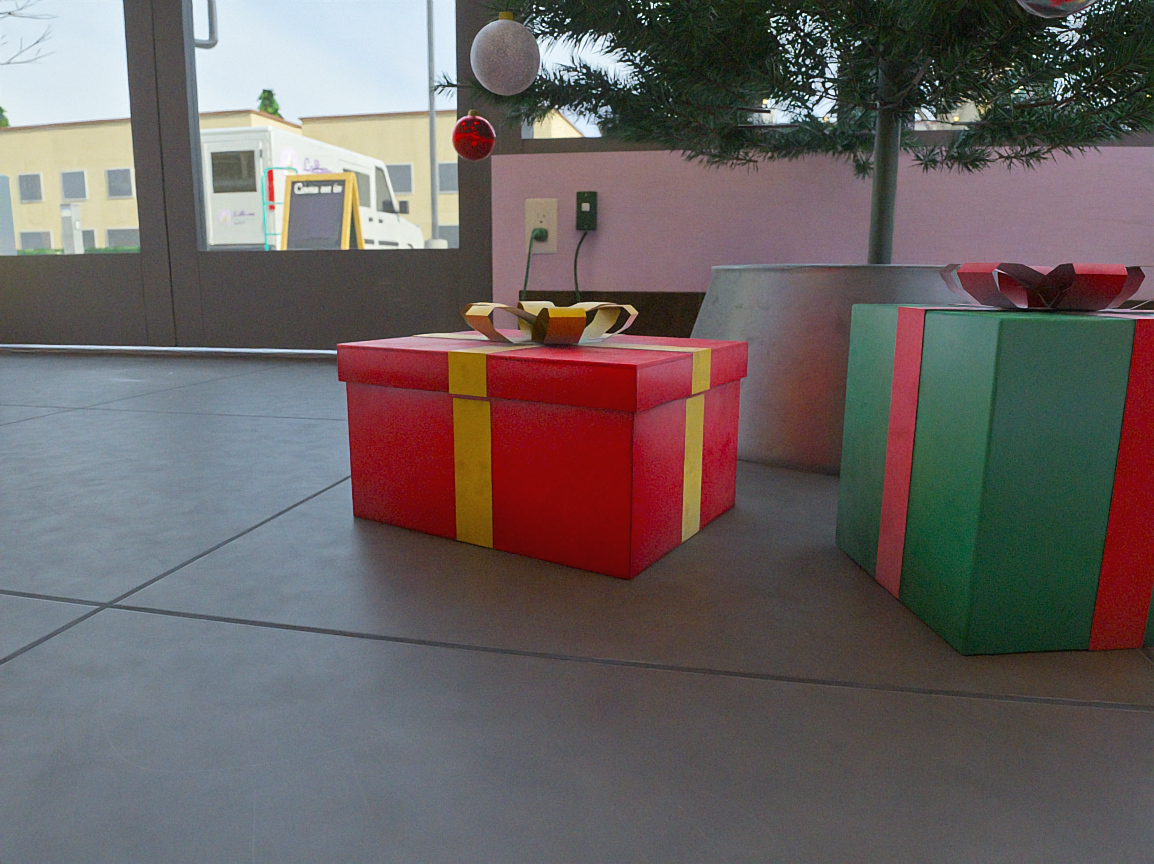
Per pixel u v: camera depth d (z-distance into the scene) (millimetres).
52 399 1243
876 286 790
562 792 300
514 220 1664
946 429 423
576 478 521
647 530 527
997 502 390
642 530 521
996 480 388
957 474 412
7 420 1061
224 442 926
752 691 375
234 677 384
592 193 1600
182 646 415
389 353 587
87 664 393
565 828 280
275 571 524
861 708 359
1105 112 767
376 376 598
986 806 289
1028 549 397
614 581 512
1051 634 407
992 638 406
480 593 491
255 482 749
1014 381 378
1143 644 413
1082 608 406
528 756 323
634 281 1638
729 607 471
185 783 301
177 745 326
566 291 1663
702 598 485
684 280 1617
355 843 271
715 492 634
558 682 384
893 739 334
